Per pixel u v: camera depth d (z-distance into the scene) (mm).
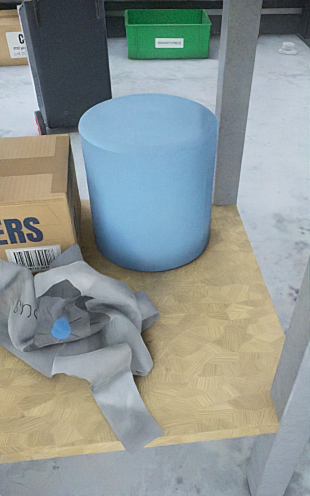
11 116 1629
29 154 653
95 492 675
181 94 1801
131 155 540
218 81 685
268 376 541
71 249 620
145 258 653
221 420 498
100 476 692
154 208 591
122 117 609
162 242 634
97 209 637
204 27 2029
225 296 638
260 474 598
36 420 495
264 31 2411
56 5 1248
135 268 669
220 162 745
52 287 501
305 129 1585
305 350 403
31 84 1856
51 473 695
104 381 482
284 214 1207
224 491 679
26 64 2022
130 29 2008
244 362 556
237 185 781
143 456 716
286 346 454
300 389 445
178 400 516
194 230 649
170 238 632
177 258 665
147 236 624
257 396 521
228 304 627
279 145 1495
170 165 552
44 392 521
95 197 624
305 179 1339
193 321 603
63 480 687
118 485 683
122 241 641
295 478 694
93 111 618
